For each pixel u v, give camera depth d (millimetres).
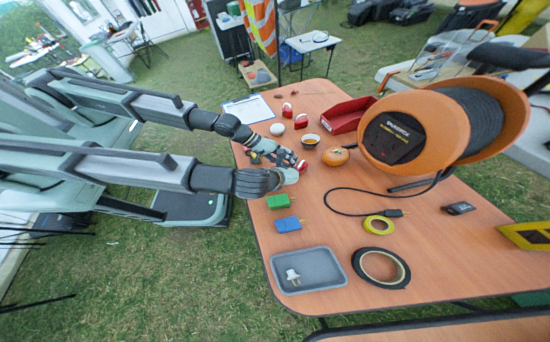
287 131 704
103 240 1430
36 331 1124
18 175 384
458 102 292
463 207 389
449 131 285
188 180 271
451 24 1942
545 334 283
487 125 289
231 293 1001
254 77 2120
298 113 756
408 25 2409
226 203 1196
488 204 405
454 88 319
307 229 462
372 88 1816
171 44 4825
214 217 1054
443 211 417
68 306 1173
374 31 2549
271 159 538
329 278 388
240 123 432
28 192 408
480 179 1074
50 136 514
